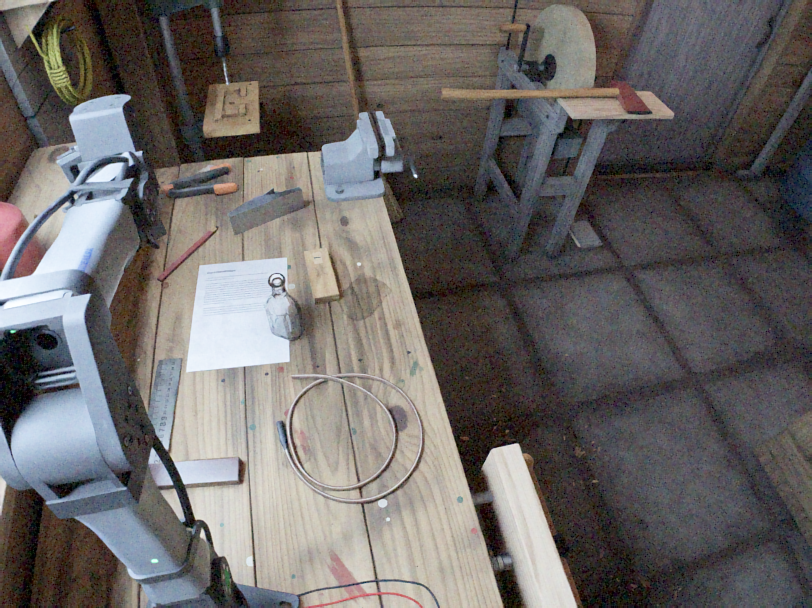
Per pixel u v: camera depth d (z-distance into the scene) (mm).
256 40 1712
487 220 2379
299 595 566
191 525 425
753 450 1653
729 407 1791
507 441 1659
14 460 267
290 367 775
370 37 1806
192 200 1016
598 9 1888
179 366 756
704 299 2149
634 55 2227
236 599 490
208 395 733
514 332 1952
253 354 784
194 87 1792
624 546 1444
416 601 572
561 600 583
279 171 1096
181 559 394
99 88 1030
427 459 695
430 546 618
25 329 281
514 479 684
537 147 1753
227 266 901
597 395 1794
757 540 1460
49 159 706
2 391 281
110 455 283
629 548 1440
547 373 1841
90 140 449
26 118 707
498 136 2180
